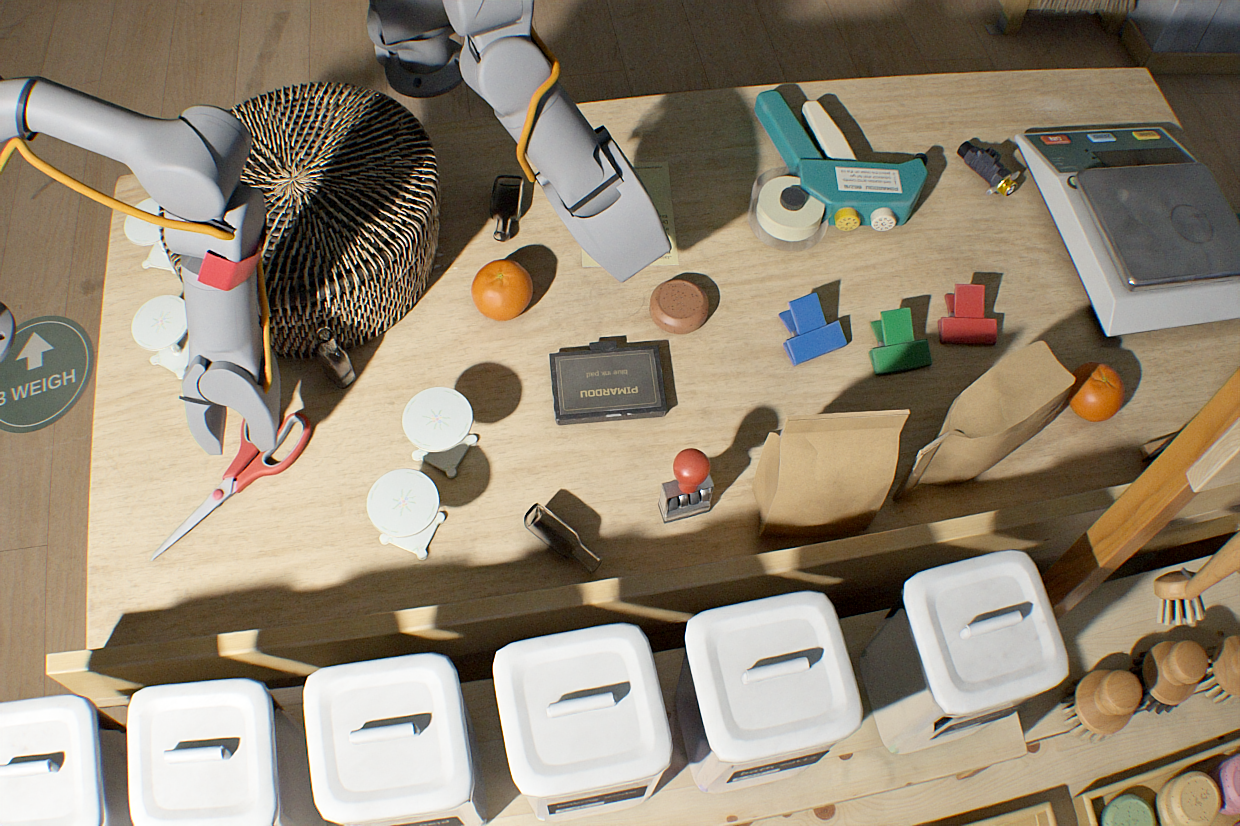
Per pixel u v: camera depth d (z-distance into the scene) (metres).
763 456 1.000
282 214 1.050
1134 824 0.974
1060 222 1.198
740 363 1.132
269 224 1.045
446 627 0.901
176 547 1.014
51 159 2.390
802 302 1.125
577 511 1.048
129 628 0.973
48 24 2.632
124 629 0.972
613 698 0.744
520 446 1.079
